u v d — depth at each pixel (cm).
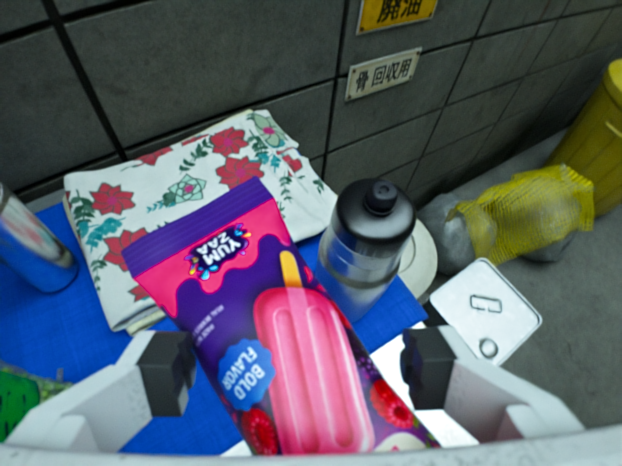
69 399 6.8
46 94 37.8
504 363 115.8
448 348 8.9
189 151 47.3
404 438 8.1
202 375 34.4
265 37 48.7
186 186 44.9
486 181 161.8
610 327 125.2
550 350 119.1
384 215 23.3
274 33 49.0
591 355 118.7
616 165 125.4
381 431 8.1
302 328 9.5
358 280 27.5
